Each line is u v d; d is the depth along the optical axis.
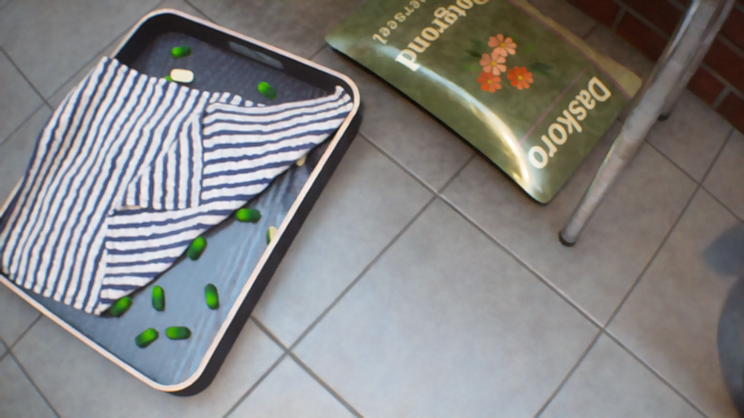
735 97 0.923
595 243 0.885
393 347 0.823
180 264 0.846
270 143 0.889
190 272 0.842
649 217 0.903
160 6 1.037
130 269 0.826
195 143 0.877
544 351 0.825
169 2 1.040
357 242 0.877
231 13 1.029
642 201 0.913
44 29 1.021
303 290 0.850
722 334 0.835
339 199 0.901
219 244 0.859
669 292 0.858
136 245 0.846
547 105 0.881
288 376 0.805
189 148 0.875
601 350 0.826
